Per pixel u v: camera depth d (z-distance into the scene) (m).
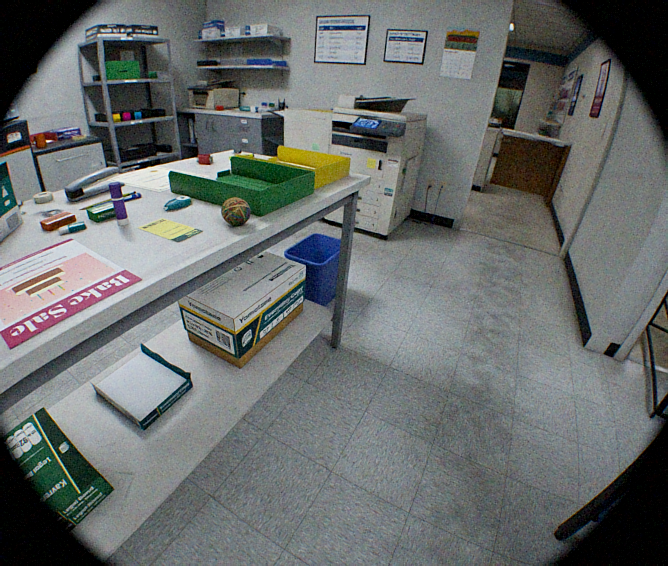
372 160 2.568
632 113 1.845
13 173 1.802
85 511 0.708
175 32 3.229
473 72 2.545
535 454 1.201
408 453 1.200
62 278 0.500
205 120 3.442
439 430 1.294
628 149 1.866
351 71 3.034
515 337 1.839
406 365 1.600
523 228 3.464
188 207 0.809
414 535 0.947
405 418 1.337
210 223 0.730
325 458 1.165
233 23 3.361
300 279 1.425
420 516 1.000
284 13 3.052
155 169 1.120
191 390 1.122
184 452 0.924
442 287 2.263
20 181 1.865
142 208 0.787
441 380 1.529
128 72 2.661
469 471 1.142
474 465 1.163
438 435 1.273
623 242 1.667
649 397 1.443
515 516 0.992
